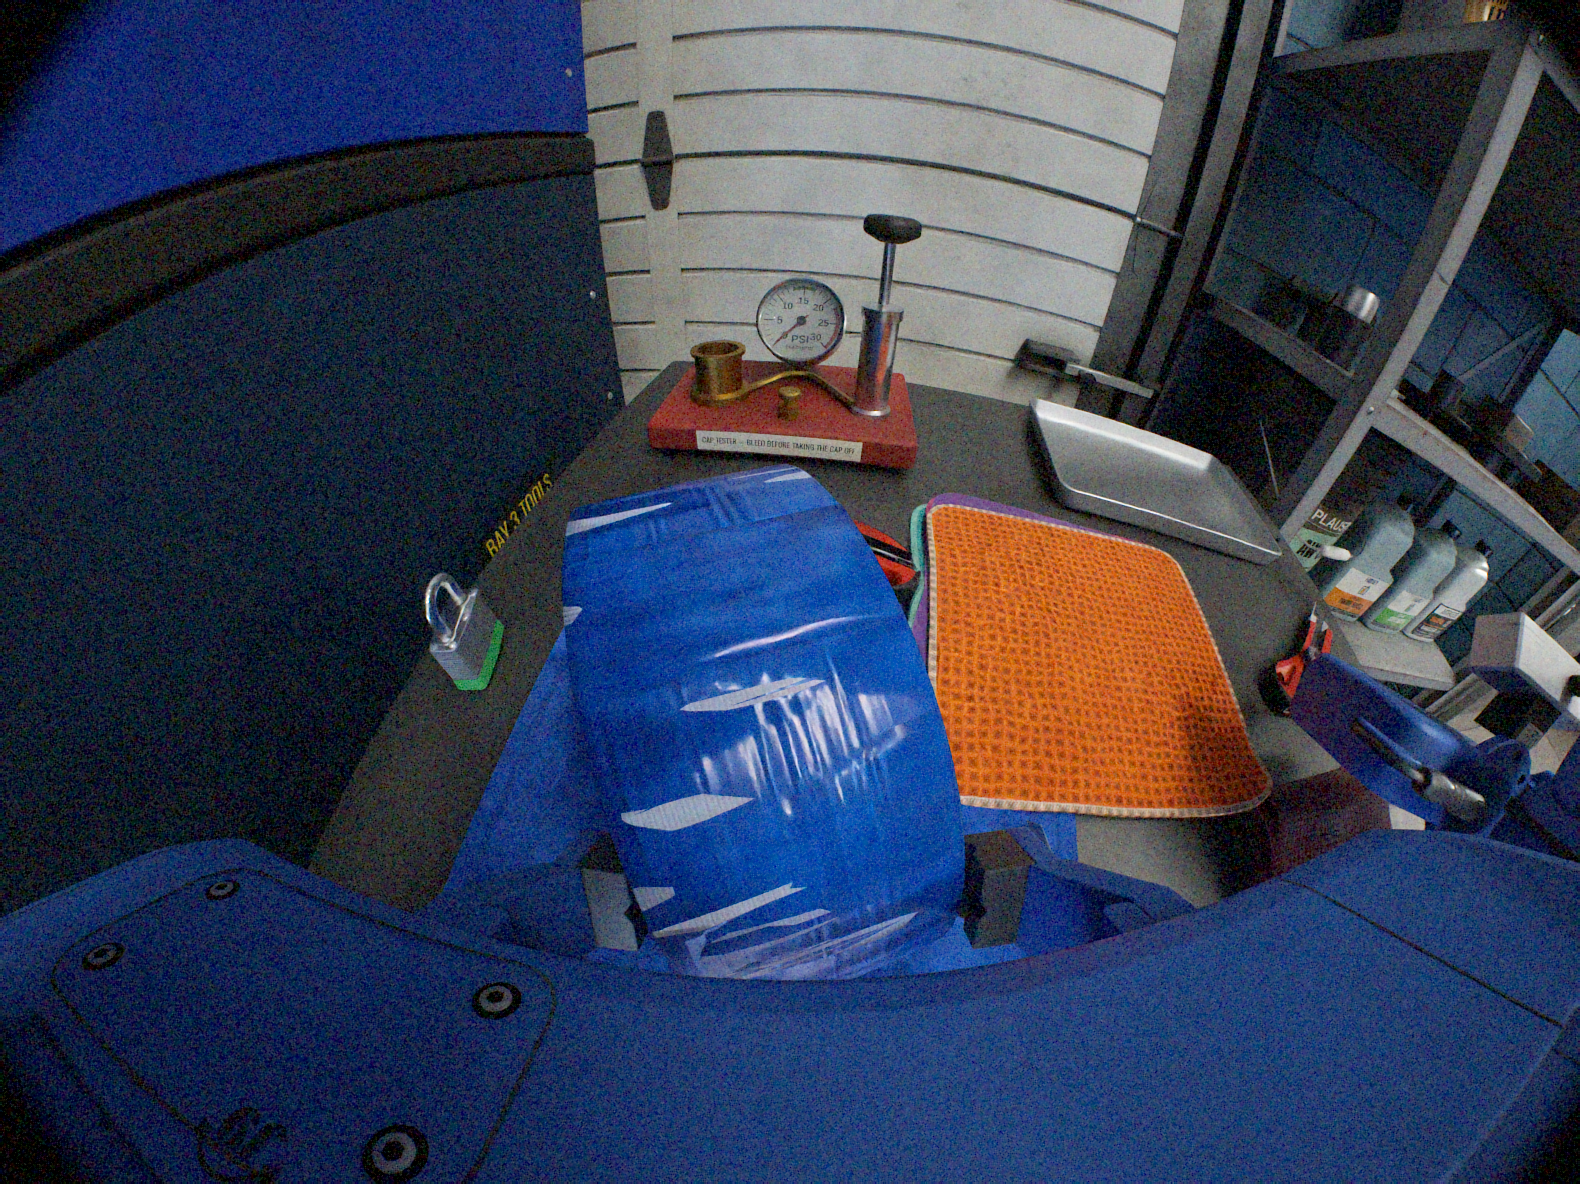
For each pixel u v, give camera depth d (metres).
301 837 0.174
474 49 0.153
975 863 0.073
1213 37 0.245
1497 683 0.070
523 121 0.227
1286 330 0.533
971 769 0.185
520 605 0.249
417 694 0.204
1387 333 0.230
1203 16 0.229
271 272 0.116
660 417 0.336
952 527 0.295
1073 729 0.197
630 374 0.880
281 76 0.067
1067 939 0.059
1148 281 0.560
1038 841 0.076
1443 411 0.360
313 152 0.105
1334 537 0.480
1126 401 0.701
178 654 0.108
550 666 0.219
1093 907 0.056
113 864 0.061
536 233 0.300
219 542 0.128
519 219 0.275
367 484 0.219
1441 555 0.438
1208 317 0.602
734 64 0.438
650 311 0.774
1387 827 0.138
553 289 0.349
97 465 0.062
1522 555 0.532
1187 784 0.178
